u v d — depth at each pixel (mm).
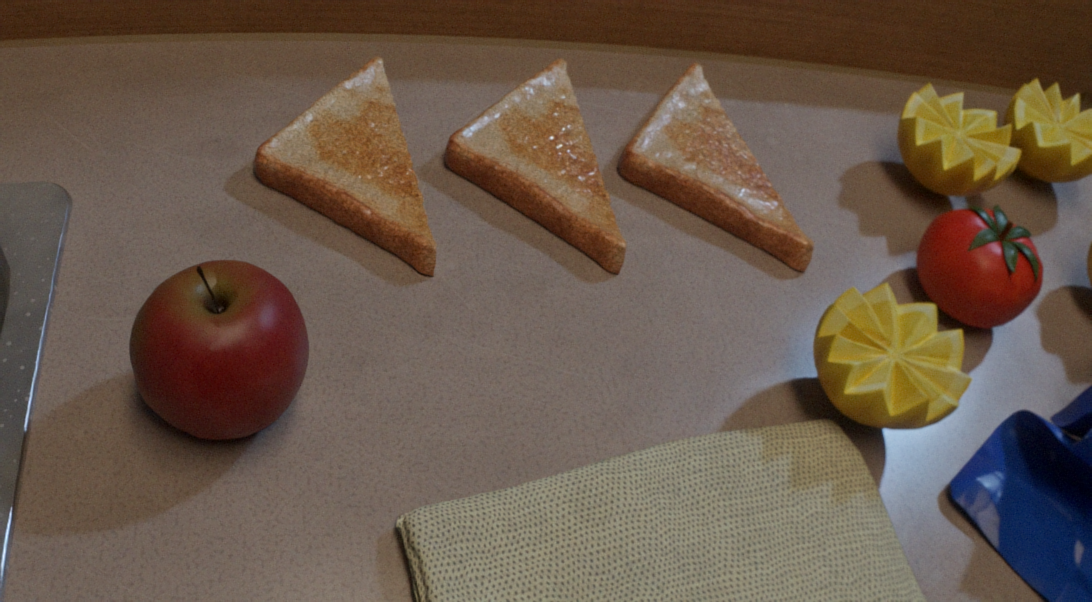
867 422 326
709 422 351
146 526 327
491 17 468
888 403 313
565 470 340
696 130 425
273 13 469
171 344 302
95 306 381
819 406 356
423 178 422
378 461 341
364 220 392
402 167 410
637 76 469
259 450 344
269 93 455
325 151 412
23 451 340
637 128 445
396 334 373
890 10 445
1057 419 338
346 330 374
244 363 303
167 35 479
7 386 355
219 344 300
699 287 389
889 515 329
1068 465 337
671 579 305
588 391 359
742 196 402
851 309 336
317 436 347
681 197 410
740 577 306
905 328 333
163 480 337
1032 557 314
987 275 347
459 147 413
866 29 457
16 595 313
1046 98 426
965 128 404
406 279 389
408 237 383
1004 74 471
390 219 390
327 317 377
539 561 310
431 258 382
